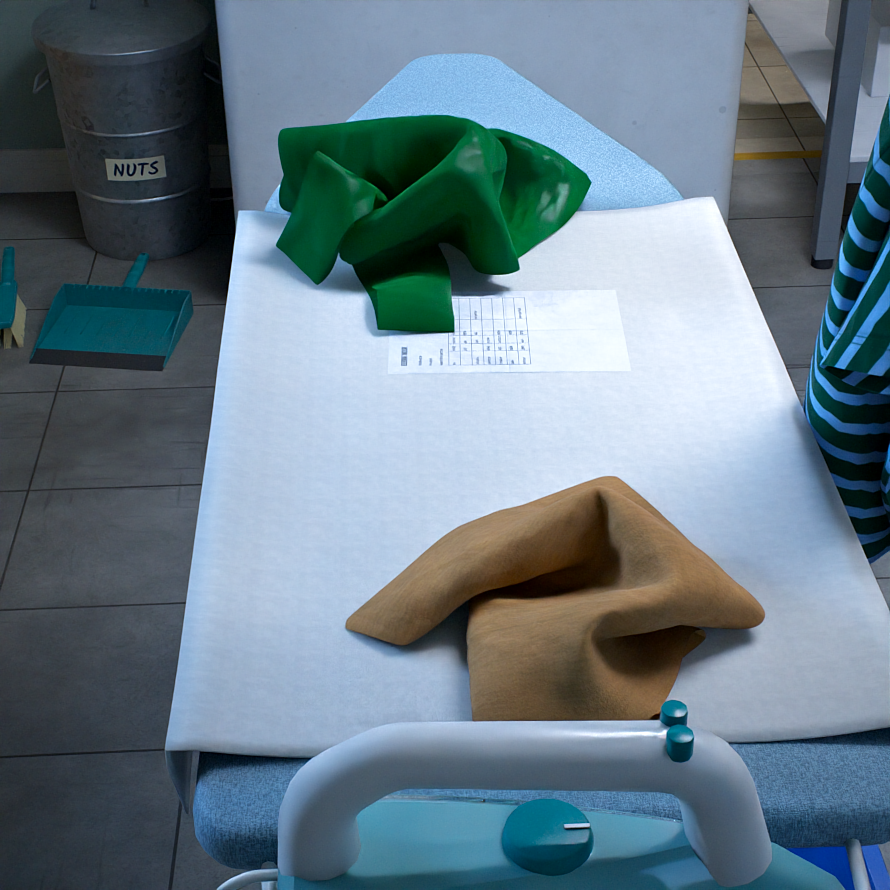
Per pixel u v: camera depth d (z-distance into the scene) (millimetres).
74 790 2096
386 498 1091
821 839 865
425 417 1174
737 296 1297
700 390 1198
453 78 1721
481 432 1156
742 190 3558
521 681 892
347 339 1268
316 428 1162
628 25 2838
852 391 1100
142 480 2668
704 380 1208
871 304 1015
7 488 2653
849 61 3022
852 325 1028
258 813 859
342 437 1153
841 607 980
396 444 1145
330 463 1126
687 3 2822
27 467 2703
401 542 1050
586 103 2910
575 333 1271
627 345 1255
